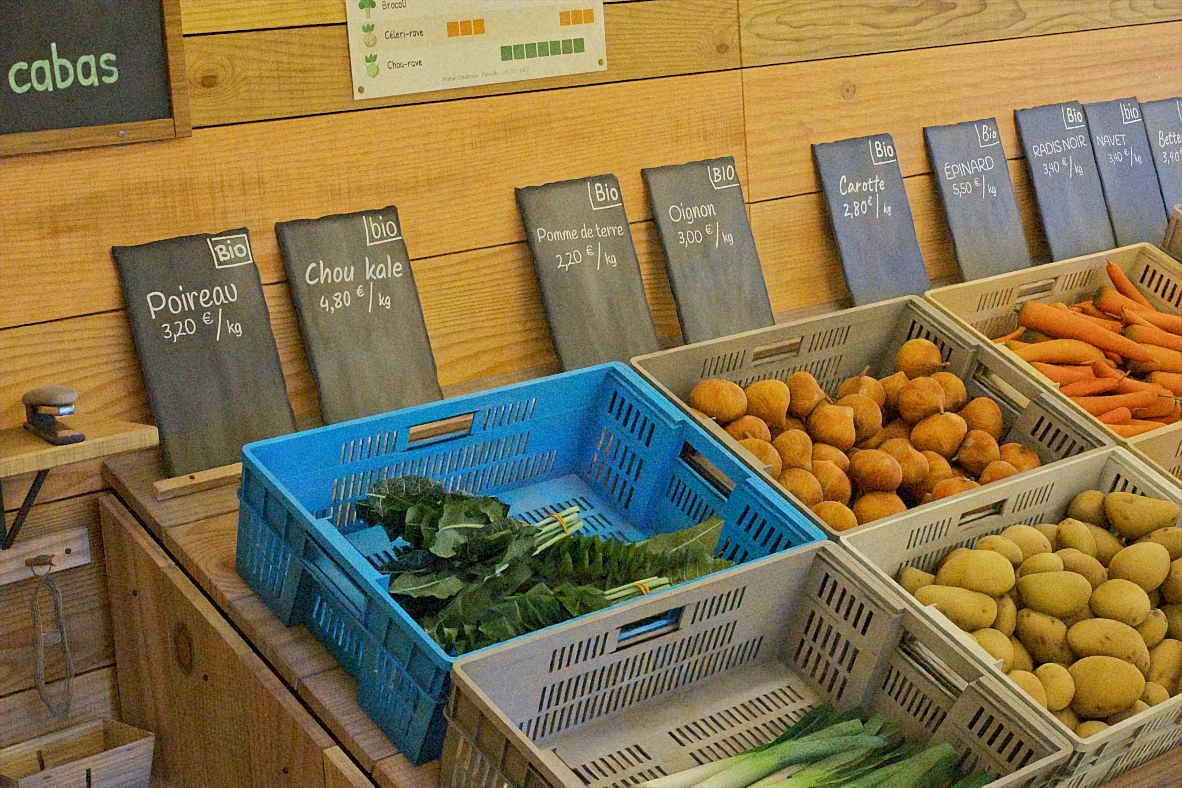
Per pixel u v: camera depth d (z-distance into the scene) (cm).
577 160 322.6
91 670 275.6
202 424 274.8
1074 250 396.3
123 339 273.6
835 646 276.8
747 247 342.5
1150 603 295.0
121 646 271.7
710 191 339.4
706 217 337.9
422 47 301.2
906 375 323.2
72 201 267.3
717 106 341.5
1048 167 395.4
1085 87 406.5
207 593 264.6
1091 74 407.5
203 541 263.8
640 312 325.7
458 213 308.3
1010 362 323.7
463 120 307.5
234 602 256.1
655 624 255.2
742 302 339.7
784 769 251.6
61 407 250.1
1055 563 284.2
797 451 294.3
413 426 269.5
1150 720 259.3
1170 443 320.6
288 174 288.3
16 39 259.2
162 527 264.2
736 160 345.4
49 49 262.2
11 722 267.8
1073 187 399.2
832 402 308.3
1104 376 333.9
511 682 238.5
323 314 289.3
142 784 265.2
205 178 279.8
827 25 356.9
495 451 282.8
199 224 279.7
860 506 298.9
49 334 266.6
